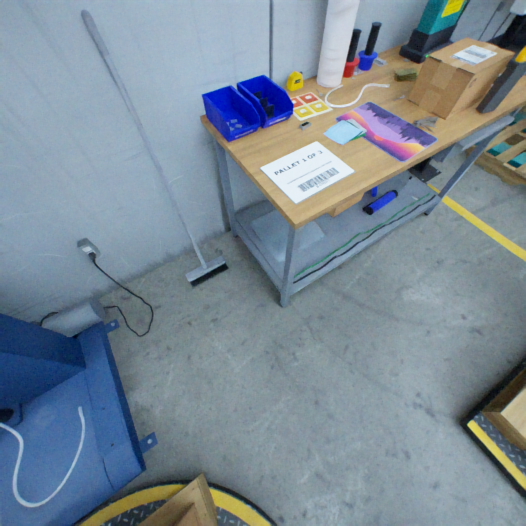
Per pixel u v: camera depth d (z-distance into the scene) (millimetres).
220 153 1269
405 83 1261
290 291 1417
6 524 1071
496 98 1063
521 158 2180
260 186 915
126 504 1093
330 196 875
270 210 1766
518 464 1149
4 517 1081
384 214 1735
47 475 1142
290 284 1326
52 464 1160
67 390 1310
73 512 1095
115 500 1100
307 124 1068
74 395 1298
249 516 1066
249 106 1024
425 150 995
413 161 965
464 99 1054
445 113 1078
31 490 1120
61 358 1214
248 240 1653
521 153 2213
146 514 1076
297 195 871
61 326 1313
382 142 1021
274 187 900
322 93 1226
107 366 1366
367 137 1039
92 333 1459
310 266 1521
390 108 1151
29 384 1182
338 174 922
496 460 1171
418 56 1337
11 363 1012
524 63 965
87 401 1283
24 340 1061
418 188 1858
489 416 1211
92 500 1113
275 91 1105
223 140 1044
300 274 1509
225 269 1742
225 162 1328
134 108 933
